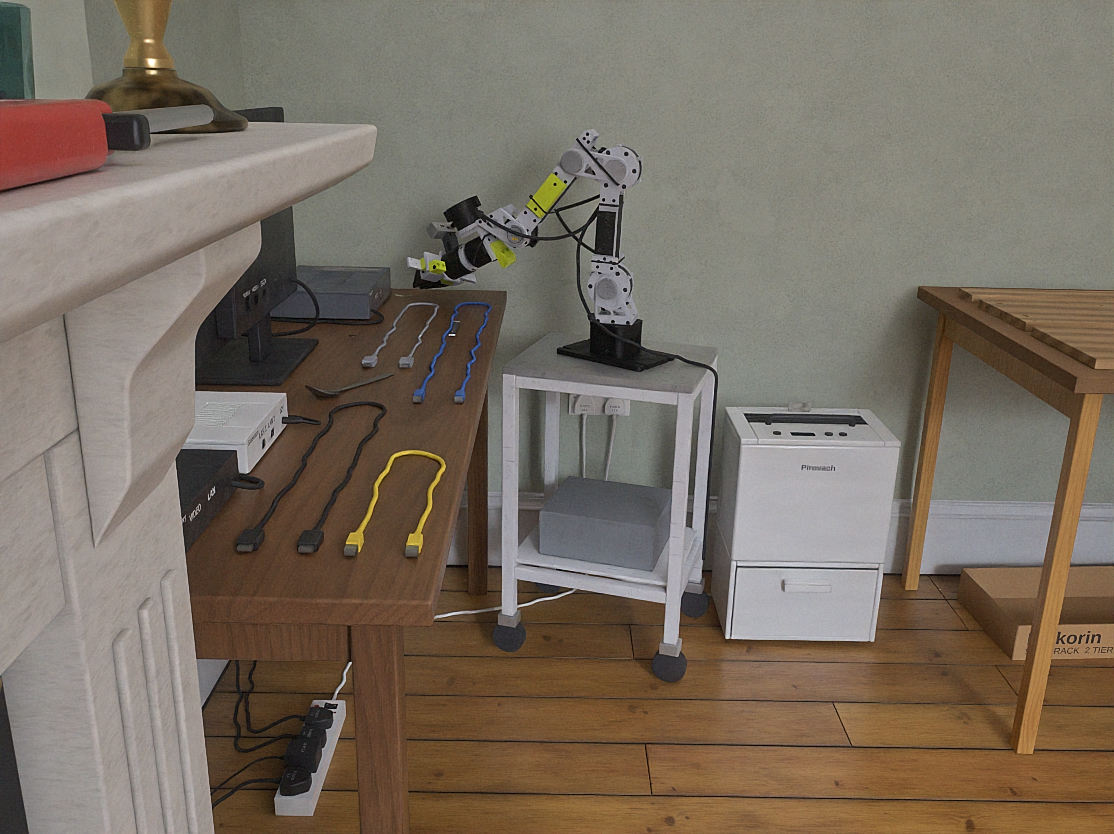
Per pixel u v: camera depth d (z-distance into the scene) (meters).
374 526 1.071
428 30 2.181
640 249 2.330
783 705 2.019
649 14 2.172
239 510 1.102
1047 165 2.274
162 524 0.656
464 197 2.292
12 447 0.471
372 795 1.034
